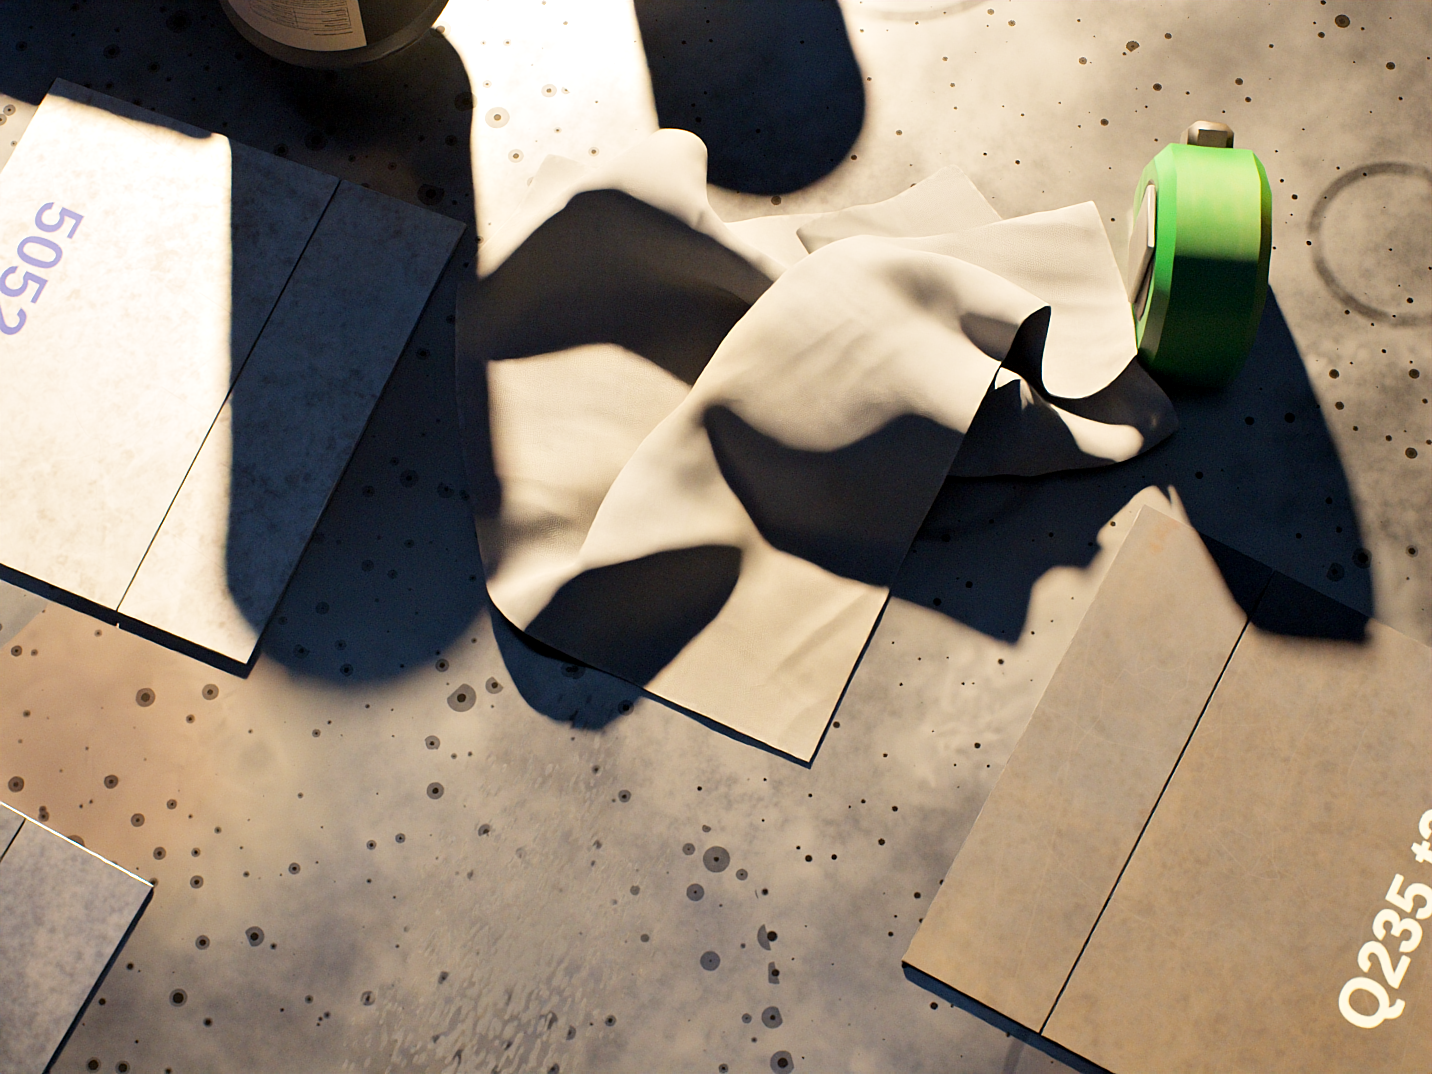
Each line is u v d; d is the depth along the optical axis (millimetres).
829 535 802
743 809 771
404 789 775
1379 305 835
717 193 854
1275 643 786
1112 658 785
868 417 788
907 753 777
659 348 830
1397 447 815
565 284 834
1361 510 807
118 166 858
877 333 790
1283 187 853
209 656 792
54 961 752
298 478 812
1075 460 801
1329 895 755
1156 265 775
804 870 763
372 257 843
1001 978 747
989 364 794
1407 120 863
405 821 771
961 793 772
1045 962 748
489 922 758
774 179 856
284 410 821
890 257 804
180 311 836
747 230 843
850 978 750
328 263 842
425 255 843
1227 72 871
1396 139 860
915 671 788
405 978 752
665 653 789
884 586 797
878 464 791
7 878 763
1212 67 872
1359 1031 739
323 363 828
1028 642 791
